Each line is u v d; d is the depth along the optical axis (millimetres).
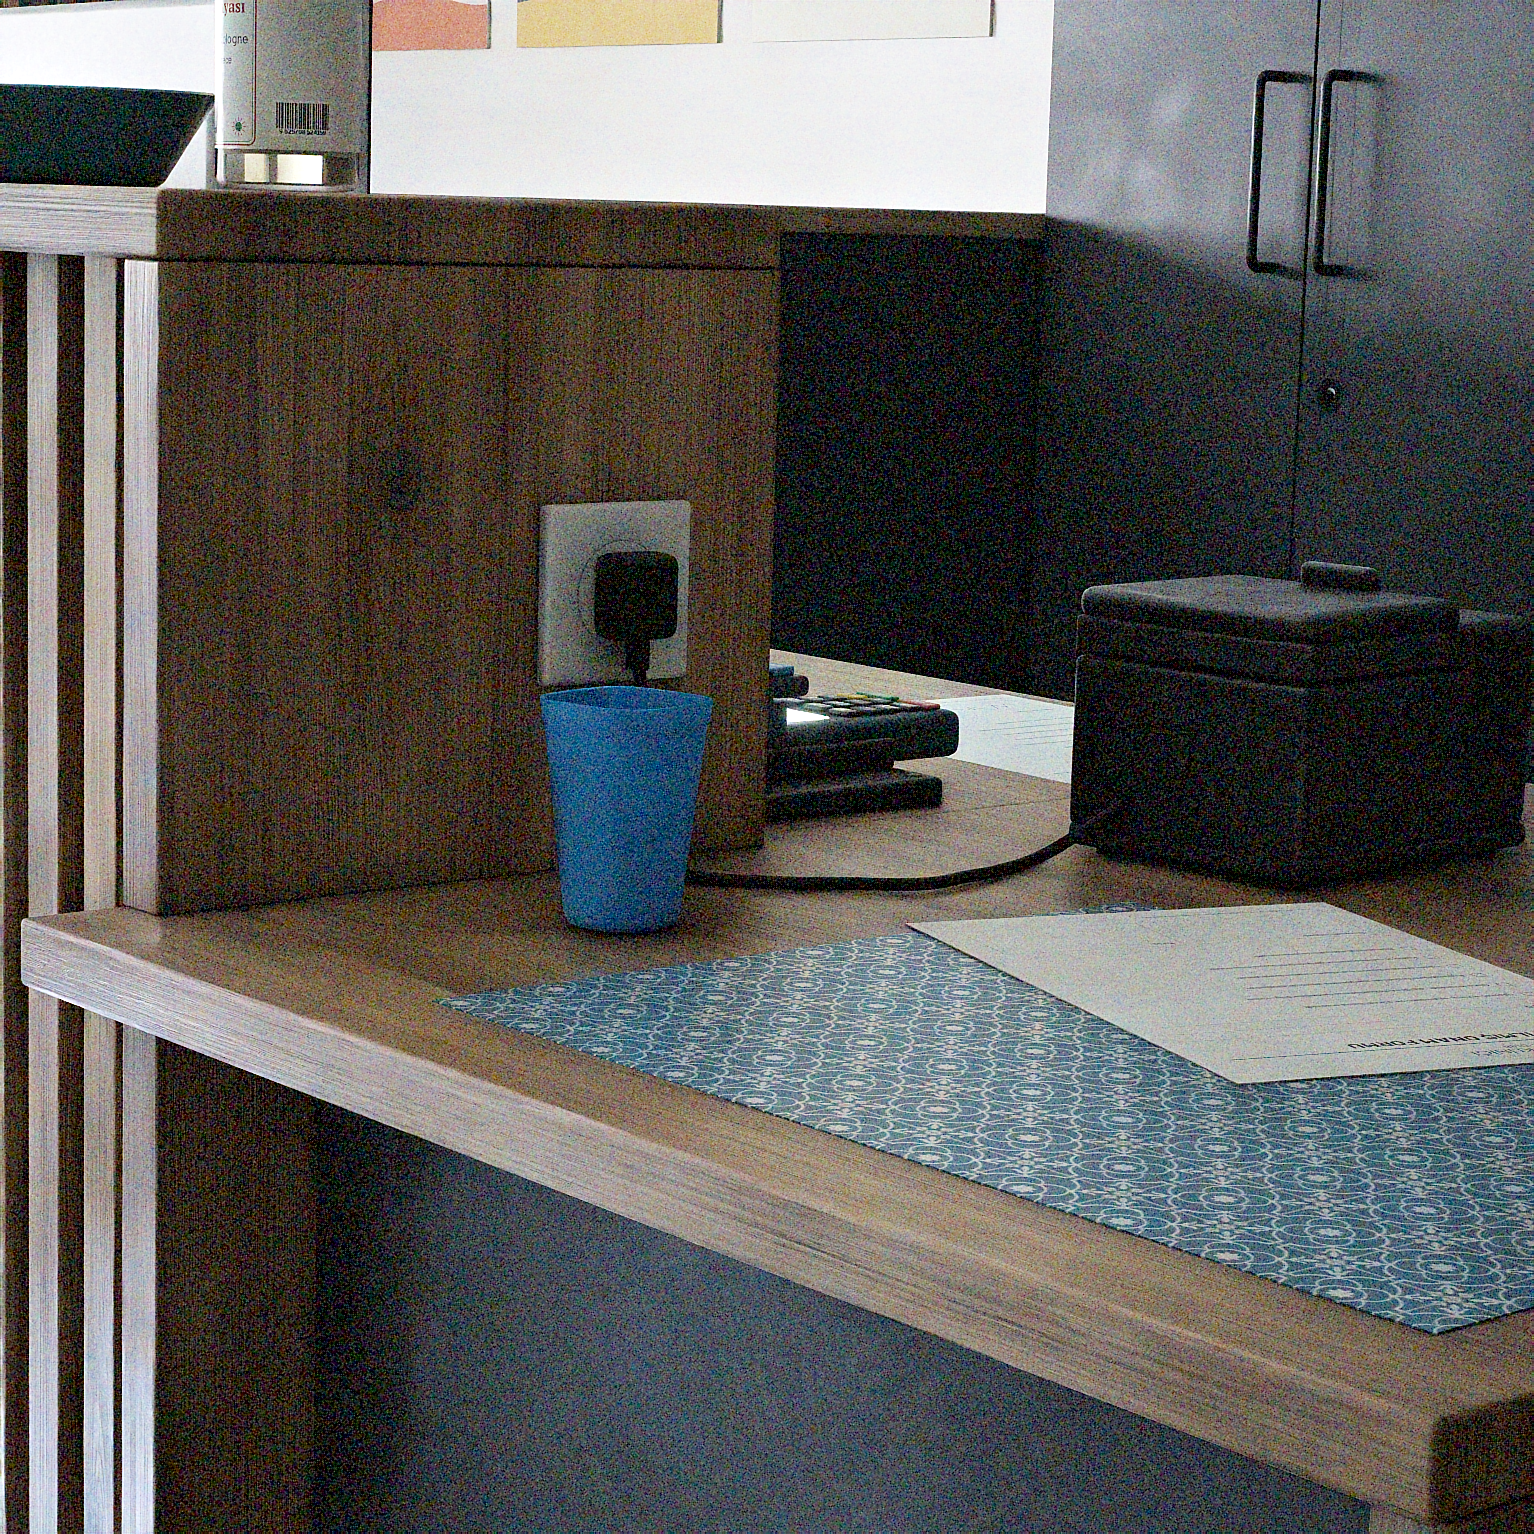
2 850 1982
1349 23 3709
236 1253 1593
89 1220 1937
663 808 1521
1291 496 3820
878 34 4945
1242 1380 995
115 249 1527
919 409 3999
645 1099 1255
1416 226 3661
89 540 1880
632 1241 1433
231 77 1663
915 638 4042
